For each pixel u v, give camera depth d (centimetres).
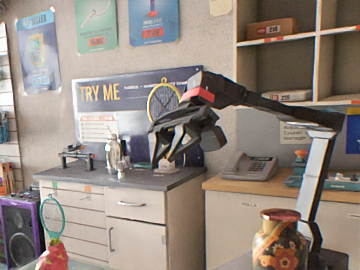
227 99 92.5
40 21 292.5
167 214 211.4
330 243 166.5
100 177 237.9
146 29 240.2
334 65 183.6
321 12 161.9
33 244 296.1
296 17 189.1
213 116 81.6
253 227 185.8
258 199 181.6
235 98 92.0
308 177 103.3
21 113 326.8
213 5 212.9
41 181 268.8
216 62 218.4
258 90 206.7
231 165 196.2
